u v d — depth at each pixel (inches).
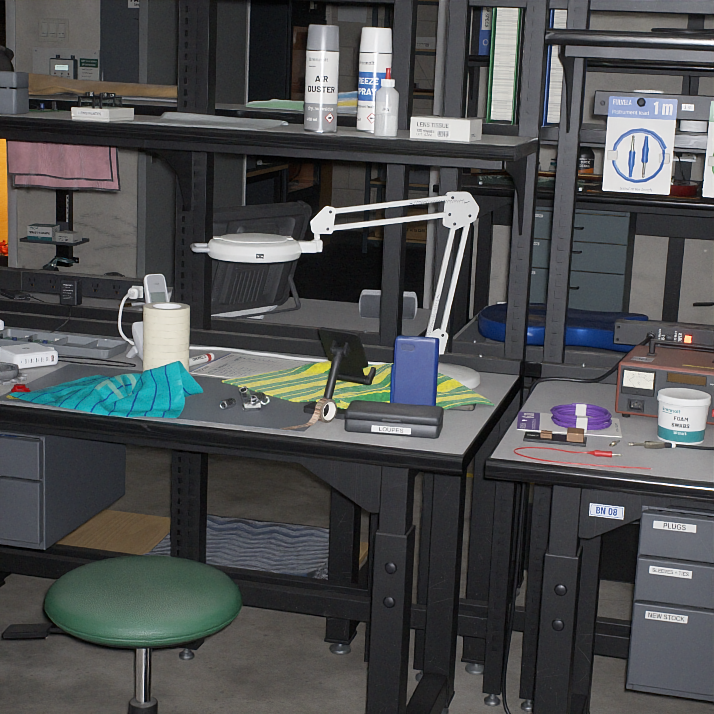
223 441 100.43
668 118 114.07
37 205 290.13
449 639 124.42
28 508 107.70
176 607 96.20
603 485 94.27
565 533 98.45
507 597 127.27
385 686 103.84
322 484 192.79
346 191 425.99
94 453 116.07
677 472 94.98
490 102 124.80
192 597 97.72
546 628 99.92
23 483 107.40
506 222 261.75
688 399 100.92
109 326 130.03
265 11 347.95
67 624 95.67
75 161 145.26
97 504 117.59
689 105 114.32
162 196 248.45
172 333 113.40
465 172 263.83
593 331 127.78
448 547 122.80
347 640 138.03
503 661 128.76
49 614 97.60
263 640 141.60
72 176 145.55
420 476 198.32
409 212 408.39
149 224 245.23
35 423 103.86
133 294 126.30
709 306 260.85
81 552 140.18
